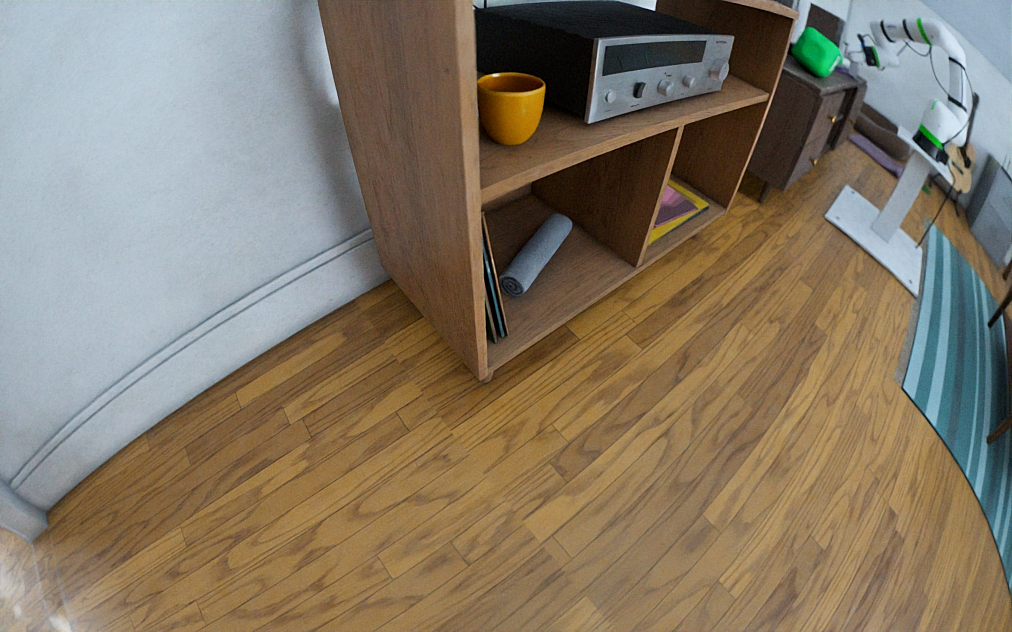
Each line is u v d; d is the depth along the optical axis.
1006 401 0.734
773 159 1.120
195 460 0.766
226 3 0.403
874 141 1.924
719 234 1.172
